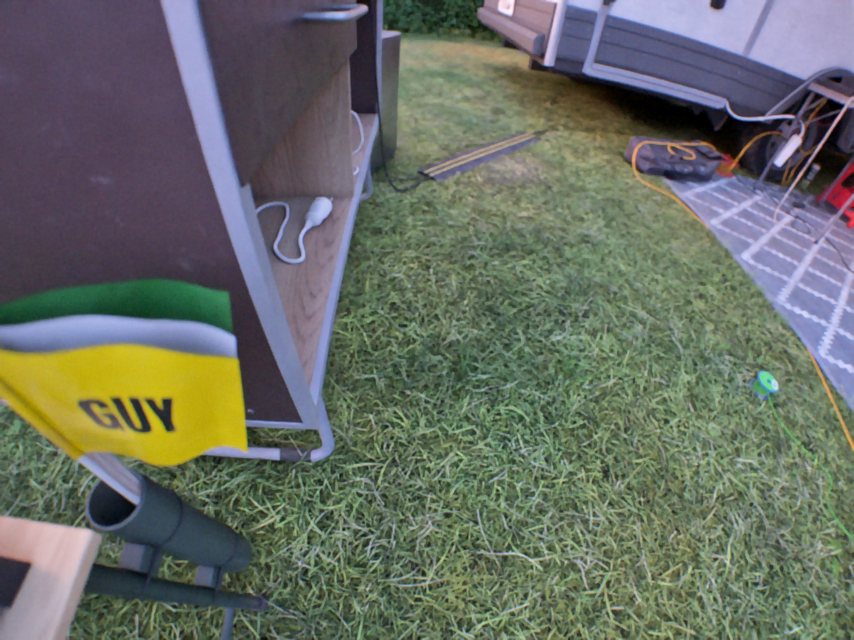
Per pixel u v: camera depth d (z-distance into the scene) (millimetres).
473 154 1635
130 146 164
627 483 670
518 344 884
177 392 158
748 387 881
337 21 266
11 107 137
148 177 178
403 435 686
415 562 558
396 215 1235
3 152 152
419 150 1608
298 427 405
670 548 594
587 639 489
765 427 781
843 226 1902
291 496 607
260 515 575
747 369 927
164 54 135
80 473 557
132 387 145
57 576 150
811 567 556
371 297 963
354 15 277
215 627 446
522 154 1705
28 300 125
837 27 1401
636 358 914
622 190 1614
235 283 243
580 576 558
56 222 189
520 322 958
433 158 1587
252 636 446
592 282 1106
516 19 2041
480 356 857
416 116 1974
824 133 1904
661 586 539
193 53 137
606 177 1692
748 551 574
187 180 183
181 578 483
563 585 543
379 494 619
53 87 135
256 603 447
